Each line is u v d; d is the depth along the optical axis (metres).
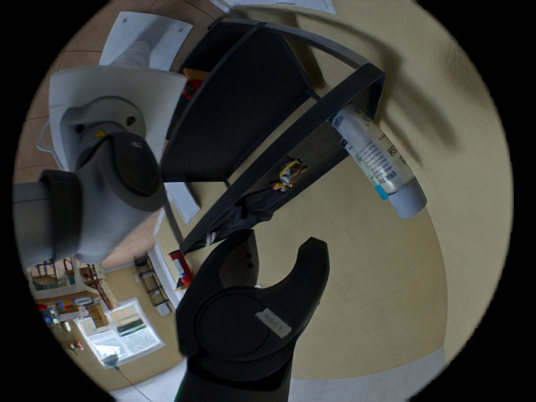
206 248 1.190
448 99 0.069
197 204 1.143
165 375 1.012
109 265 1.859
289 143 0.221
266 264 0.868
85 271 0.689
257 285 0.908
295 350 0.799
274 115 0.651
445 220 0.256
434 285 0.323
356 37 0.151
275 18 0.260
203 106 0.415
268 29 0.218
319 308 0.695
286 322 0.055
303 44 0.352
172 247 1.630
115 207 0.056
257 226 0.877
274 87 0.488
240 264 0.121
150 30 0.224
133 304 1.929
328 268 0.087
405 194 0.162
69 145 0.052
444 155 0.165
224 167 0.827
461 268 0.149
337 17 0.123
